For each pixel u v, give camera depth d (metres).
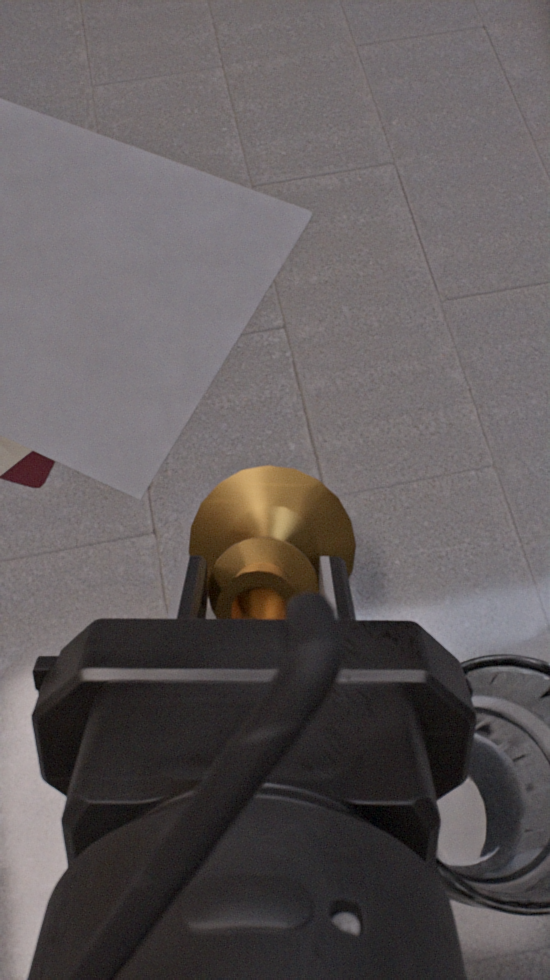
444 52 0.576
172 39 0.586
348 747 0.196
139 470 0.447
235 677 0.216
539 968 0.348
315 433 0.455
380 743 0.198
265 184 0.529
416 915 0.151
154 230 0.514
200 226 0.515
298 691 0.073
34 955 0.158
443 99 0.557
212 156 0.540
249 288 0.495
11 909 0.361
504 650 0.404
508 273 0.497
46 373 0.472
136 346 0.479
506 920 0.356
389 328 0.482
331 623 0.078
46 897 0.363
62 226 0.517
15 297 0.494
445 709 0.221
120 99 0.563
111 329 0.483
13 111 0.559
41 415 0.460
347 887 0.146
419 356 0.474
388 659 0.221
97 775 0.188
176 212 0.520
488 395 0.463
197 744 0.196
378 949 0.139
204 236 0.512
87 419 0.459
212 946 0.133
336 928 0.138
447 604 0.414
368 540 0.429
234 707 0.208
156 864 0.088
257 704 0.077
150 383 0.469
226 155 0.540
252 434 0.455
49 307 0.490
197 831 0.083
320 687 0.073
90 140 0.547
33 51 0.584
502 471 0.443
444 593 0.416
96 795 0.183
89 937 0.143
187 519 0.435
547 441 0.450
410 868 0.161
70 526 0.435
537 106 0.553
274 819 0.155
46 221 0.518
